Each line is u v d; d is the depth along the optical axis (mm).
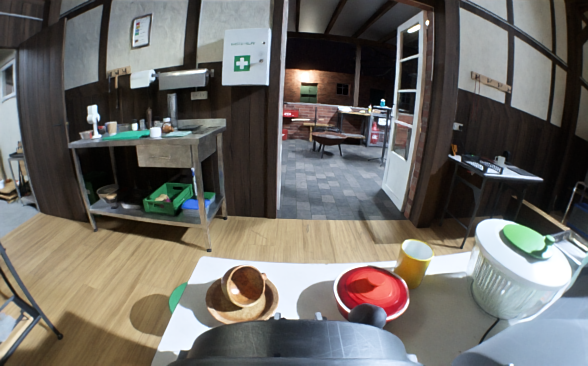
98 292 1001
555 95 1709
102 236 1549
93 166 1959
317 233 1996
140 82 1575
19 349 372
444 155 1830
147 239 1653
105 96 1702
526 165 2076
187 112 1828
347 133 6216
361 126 6151
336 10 3637
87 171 1975
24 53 952
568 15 1181
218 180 2060
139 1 1391
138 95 1737
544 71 1611
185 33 1570
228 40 1501
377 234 1999
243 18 1563
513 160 2046
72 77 1569
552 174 2073
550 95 1714
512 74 1674
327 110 5988
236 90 1786
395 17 3657
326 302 430
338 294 397
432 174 1892
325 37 5281
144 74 1552
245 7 1526
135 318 930
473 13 1473
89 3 1283
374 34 5097
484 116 1867
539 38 1459
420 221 2064
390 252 1739
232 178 2057
